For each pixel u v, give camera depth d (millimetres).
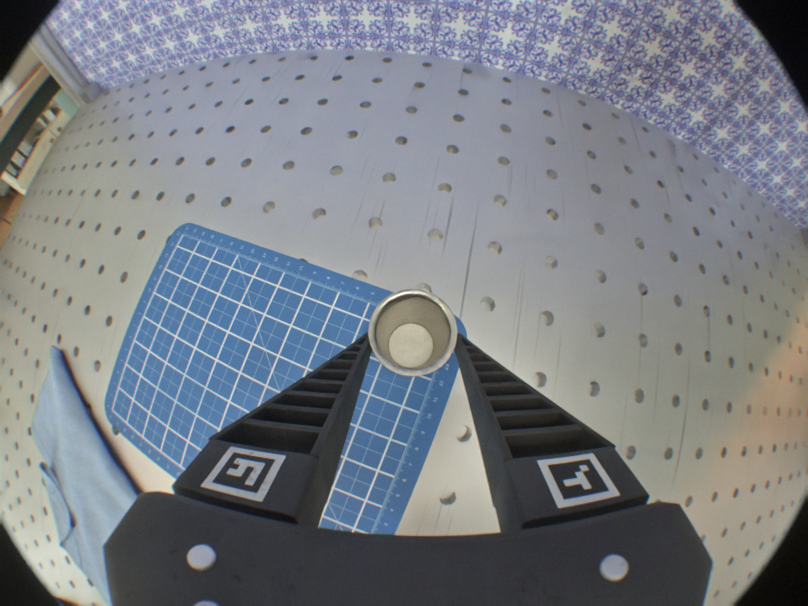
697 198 280
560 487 64
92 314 250
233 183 286
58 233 287
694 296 244
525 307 245
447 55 334
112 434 215
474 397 126
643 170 288
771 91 140
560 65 297
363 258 259
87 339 242
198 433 218
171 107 339
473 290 249
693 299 243
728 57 153
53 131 1013
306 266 255
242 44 343
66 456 188
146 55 336
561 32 252
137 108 349
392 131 298
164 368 233
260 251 260
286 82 331
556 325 240
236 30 316
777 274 249
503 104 311
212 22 296
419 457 213
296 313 245
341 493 206
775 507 153
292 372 232
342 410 112
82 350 239
